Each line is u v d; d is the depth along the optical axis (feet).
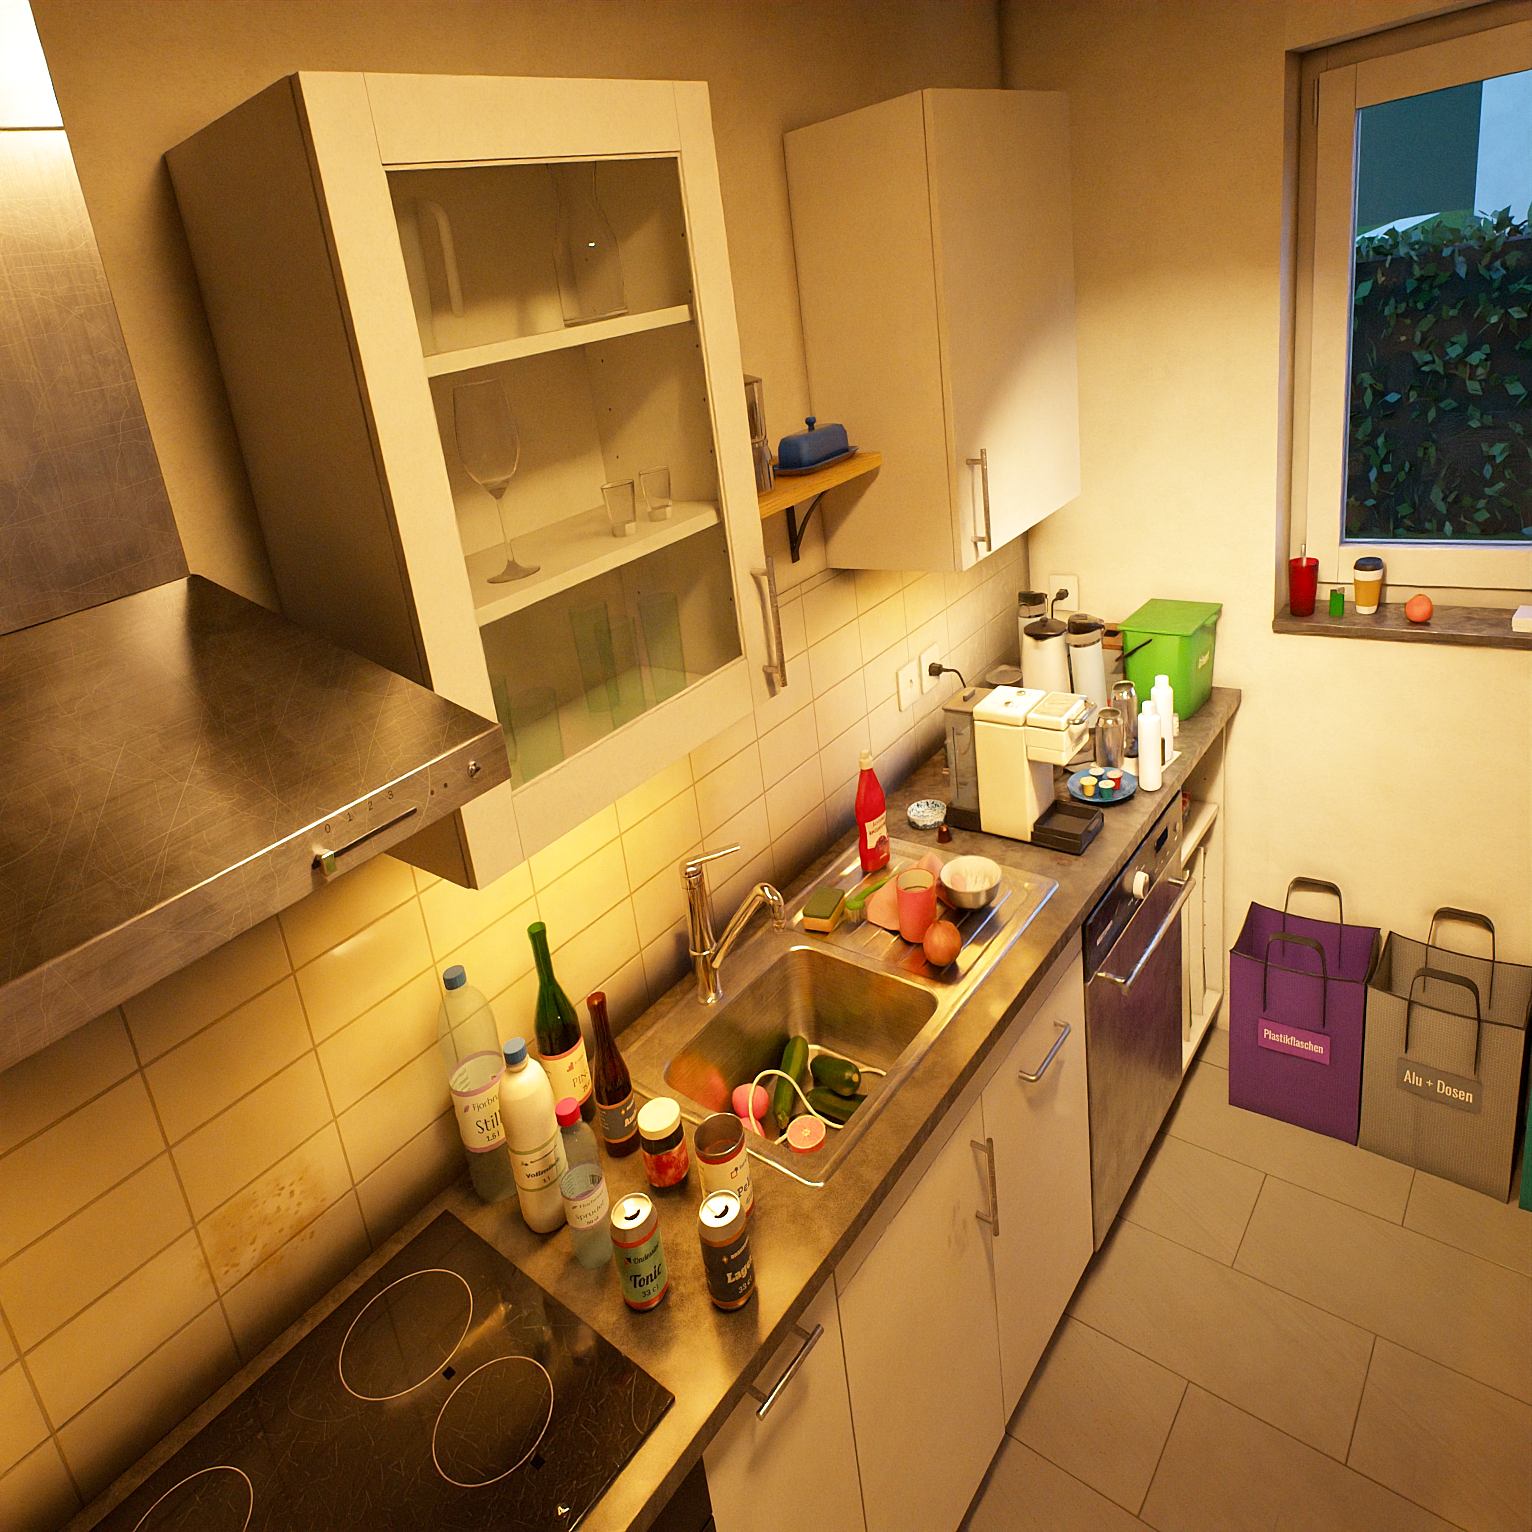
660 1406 4.013
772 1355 4.263
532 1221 4.884
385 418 3.494
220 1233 4.405
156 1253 4.208
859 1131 5.117
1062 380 7.597
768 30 6.449
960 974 6.129
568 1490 3.786
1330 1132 8.653
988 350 6.692
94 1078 3.972
